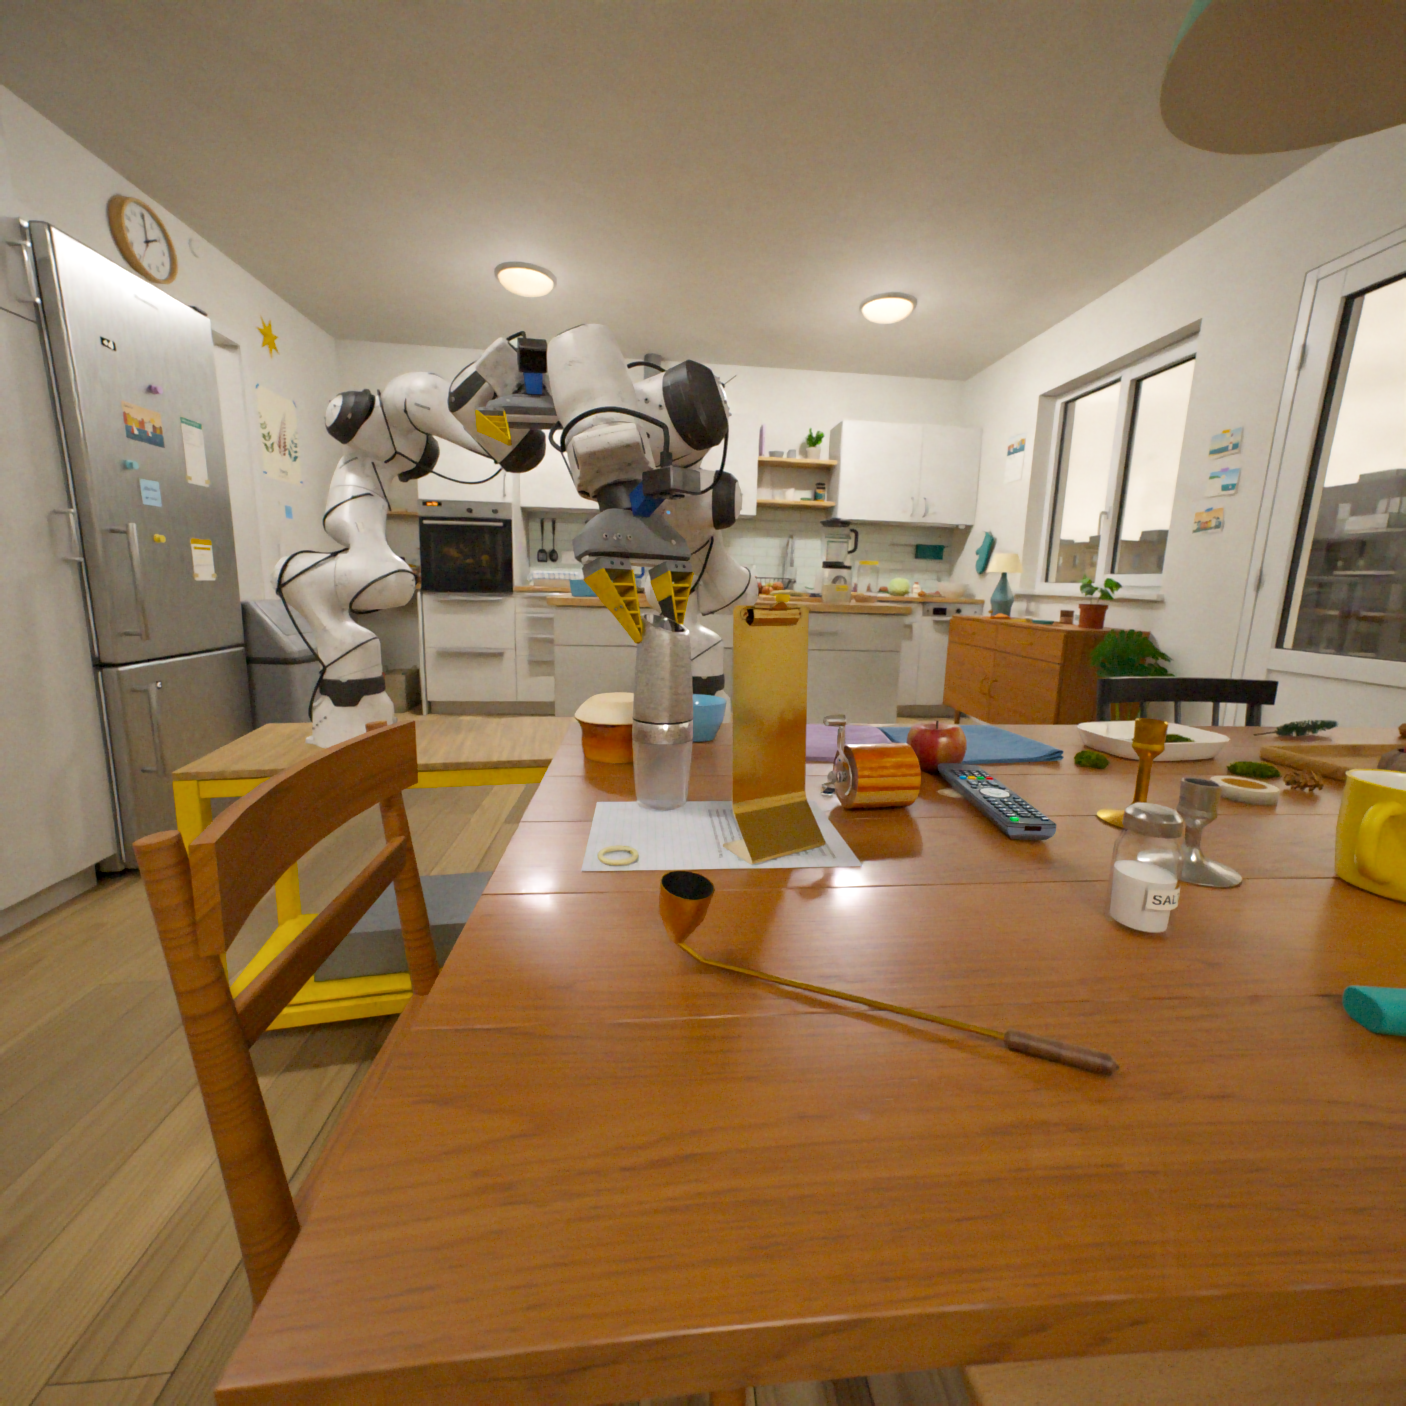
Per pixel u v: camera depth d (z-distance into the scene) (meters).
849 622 2.550
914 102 2.153
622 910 0.472
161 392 2.037
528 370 0.963
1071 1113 0.301
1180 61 0.691
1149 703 3.123
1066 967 0.416
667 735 0.656
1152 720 0.675
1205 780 0.567
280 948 1.419
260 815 0.512
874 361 4.614
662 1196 0.254
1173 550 2.991
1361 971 0.427
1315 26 0.707
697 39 1.934
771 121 2.252
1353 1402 0.443
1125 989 0.395
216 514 2.312
